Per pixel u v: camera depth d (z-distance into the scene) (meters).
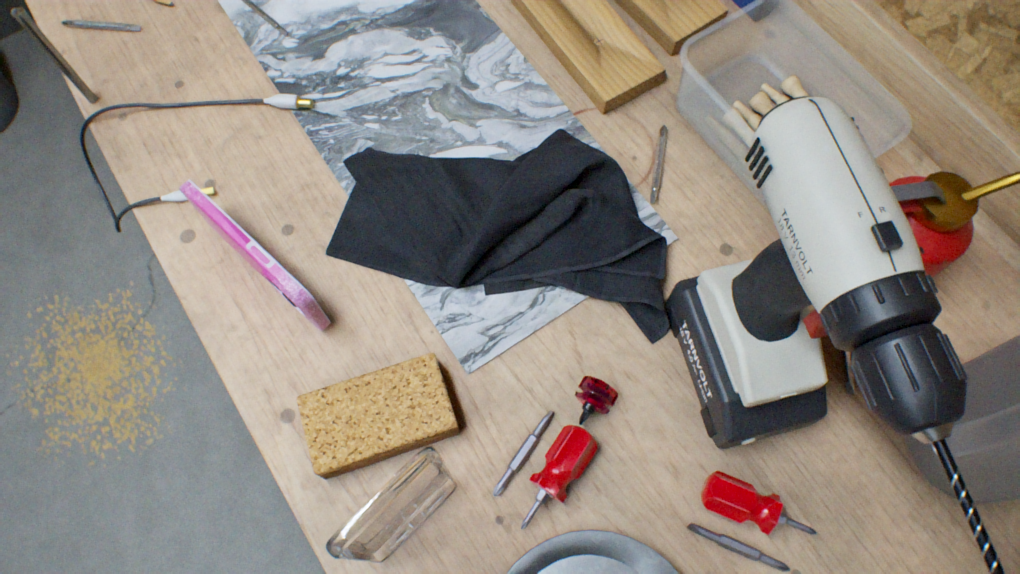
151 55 0.692
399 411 0.531
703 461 0.546
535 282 0.598
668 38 0.678
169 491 1.406
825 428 0.556
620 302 0.593
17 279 1.577
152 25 0.706
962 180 0.521
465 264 0.575
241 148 0.652
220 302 0.595
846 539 0.525
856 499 0.535
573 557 0.507
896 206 0.358
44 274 1.582
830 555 0.520
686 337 0.553
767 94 0.664
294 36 0.698
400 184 0.613
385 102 0.668
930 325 0.343
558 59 0.687
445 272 0.578
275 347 0.580
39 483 1.410
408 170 0.619
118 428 1.453
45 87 1.775
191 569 1.352
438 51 0.690
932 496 0.536
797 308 0.444
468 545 0.523
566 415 0.560
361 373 0.572
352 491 0.538
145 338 1.526
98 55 0.692
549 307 0.591
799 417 0.519
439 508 0.533
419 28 0.701
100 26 0.700
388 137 0.653
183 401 1.474
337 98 0.670
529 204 0.595
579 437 0.528
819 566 0.518
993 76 0.570
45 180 1.673
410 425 0.528
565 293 0.596
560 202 0.600
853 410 0.561
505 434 0.554
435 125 0.658
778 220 0.391
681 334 0.564
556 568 0.504
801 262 0.375
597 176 0.621
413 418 0.529
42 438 1.444
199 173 0.642
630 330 0.586
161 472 1.420
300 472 0.543
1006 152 0.577
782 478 0.541
